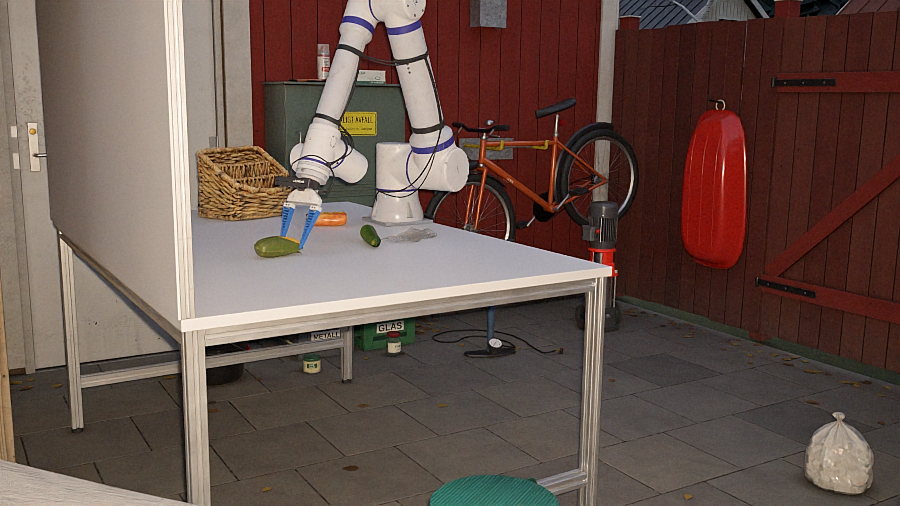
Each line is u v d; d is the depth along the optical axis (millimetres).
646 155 5356
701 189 4807
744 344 4701
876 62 4025
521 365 4266
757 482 2997
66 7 2571
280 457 3140
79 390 3318
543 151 5389
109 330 4218
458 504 2073
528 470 3061
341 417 3539
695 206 4860
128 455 3144
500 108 5170
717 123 4732
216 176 3217
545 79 5308
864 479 2890
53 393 3773
